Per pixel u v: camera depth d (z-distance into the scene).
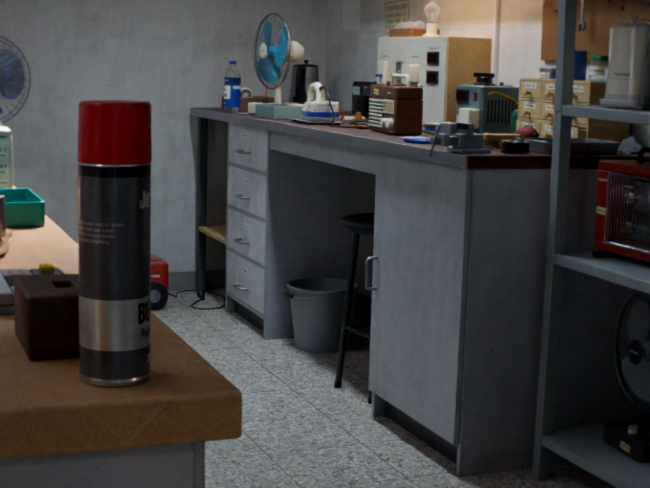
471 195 3.012
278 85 4.763
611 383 3.273
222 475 3.084
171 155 5.432
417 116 3.671
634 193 2.832
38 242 1.407
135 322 0.797
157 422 0.781
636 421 3.056
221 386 0.811
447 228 3.105
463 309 3.055
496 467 3.167
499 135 3.250
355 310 4.744
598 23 3.521
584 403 3.247
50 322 0.858
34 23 5.088
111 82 5.267
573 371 3.214
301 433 3.462
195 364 0.867
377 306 3.546
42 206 1.528
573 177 3.110
